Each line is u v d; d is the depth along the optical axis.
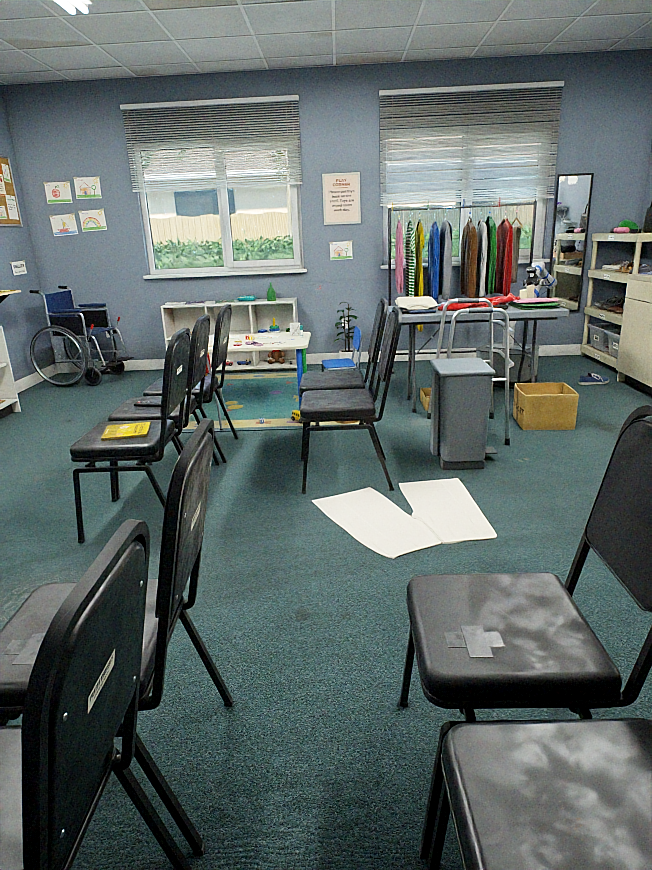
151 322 5.988
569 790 0.898
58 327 5.352
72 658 0.637
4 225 5.257
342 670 1.800
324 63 5.120
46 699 0.591
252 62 4.981
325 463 3.430
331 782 1.434
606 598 2.087
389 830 1.312
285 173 5.461
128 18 3.877
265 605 2.135
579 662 1.159
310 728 1.594
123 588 0.795
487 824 0.852
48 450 3.854
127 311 5.957
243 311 5.906
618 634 1.903
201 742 1.564
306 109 5.297
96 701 0.758
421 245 5.155
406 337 5.964
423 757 1.491
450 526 2.631
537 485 3.017
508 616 1.305
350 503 2.900
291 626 2.014
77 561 2.487
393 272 5.753
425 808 1.358
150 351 6.090
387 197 5.496
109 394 5.214
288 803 1.385
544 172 5.384
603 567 2.275
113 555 0.740
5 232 5.301
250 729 1.599
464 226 5.426
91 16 3.815
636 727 1.004
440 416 3.254
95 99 5.319
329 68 5.183
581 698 1.138
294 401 4.714
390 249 5.356
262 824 1.338
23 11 3.678
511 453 3.456
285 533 2.644
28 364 5.625
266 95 5.269
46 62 4.728
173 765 1.499
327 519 2.757
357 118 5.310
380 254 5.700
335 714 1.636
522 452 3.463
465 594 1.391
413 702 1.666
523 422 3.827
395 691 1.709
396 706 1.655
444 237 5.206
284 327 5.948
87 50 4.487
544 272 4.655
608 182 5.426
